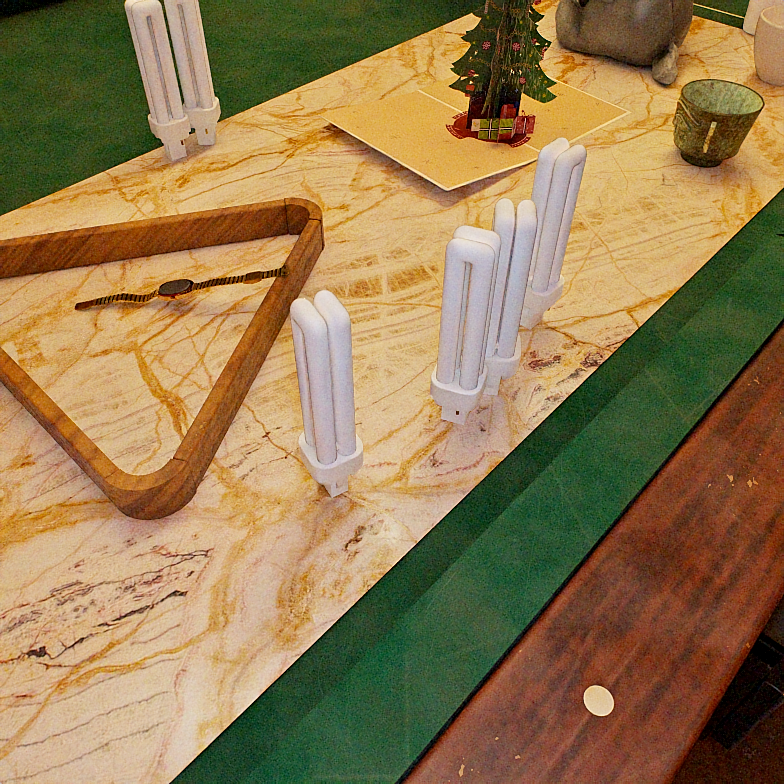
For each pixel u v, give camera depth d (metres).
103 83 0.877
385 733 0.333
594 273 0.631
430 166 0.721
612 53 0.913
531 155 0.765
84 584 0.424
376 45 0.964
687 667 0.355
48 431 0.494
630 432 0.459
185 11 0.671
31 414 0.508
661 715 0.339
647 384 0.489
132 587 0.423
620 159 0.765
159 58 0.681
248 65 0.916
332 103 0.845
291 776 0.321
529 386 0.538
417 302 0.602
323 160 0.756
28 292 0.605
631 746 0.330
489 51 0.744
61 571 0.430
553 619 0.371
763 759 1.073
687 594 0.381
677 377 0.493
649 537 0.405
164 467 0.443
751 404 0.474
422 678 0.351
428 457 0.491
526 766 0.323
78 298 0.600
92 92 0.860
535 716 0.338
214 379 0.539
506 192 0.718
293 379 0.540
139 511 0.448
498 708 0.340
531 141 0.787
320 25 1.008
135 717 0.373
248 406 0.521
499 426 0.511
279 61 0.926
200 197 0.706
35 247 0.603
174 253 0.644
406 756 0.326
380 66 0.916
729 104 0.754
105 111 0.828
